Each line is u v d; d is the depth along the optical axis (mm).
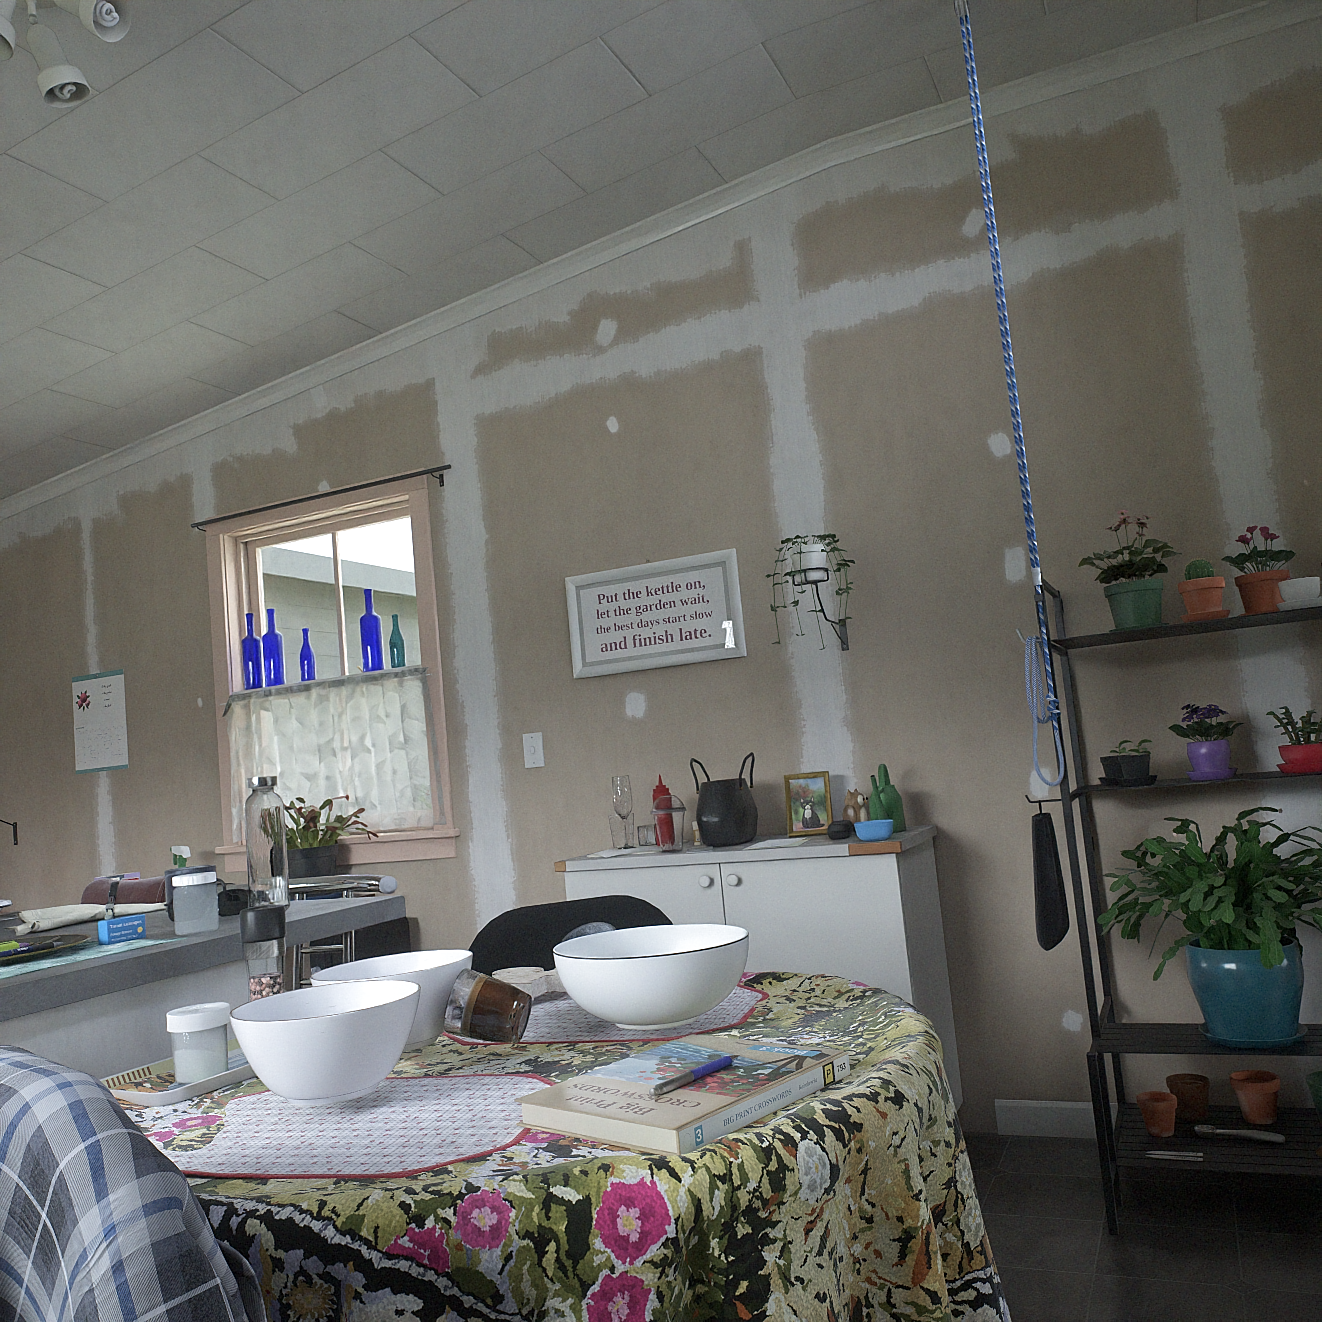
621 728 3696
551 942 1959
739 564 3555
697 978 1358
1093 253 3169
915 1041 1239
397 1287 871
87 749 4685
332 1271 885
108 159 2879
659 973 1343
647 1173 926
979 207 3304
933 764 3282
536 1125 1108
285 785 4214
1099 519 3130
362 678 4102
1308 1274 2216
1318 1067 2858
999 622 3226
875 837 2900
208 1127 1214
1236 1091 2784
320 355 4167
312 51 2652
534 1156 1027
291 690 4181
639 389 3727
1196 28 3039
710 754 3565
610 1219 898
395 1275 873
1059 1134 3086
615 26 2774
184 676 4488
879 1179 1044
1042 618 2714
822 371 3474
